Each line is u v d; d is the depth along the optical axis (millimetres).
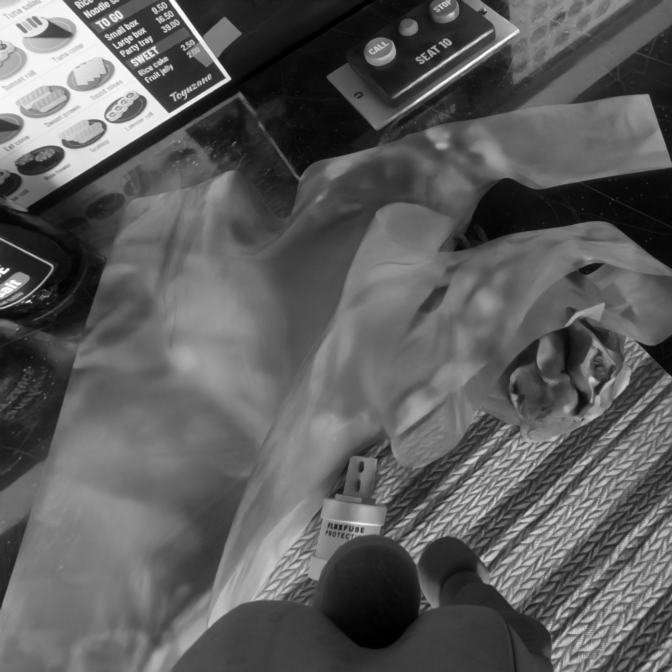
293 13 427
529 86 388
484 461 265
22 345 331
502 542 247
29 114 340
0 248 296
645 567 236
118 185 386
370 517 237
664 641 223
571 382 190
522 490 257
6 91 324
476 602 190
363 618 110
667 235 318
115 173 392
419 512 257
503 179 351
